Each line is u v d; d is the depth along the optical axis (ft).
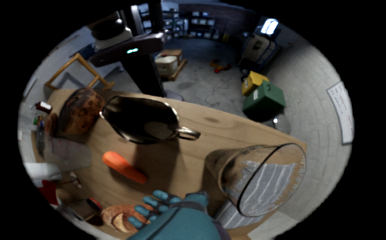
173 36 5.779
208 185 0.554
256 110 3.208
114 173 0.557
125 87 4.198
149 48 0.585
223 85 4.261
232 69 4.756
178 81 4.269
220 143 0.639
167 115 0.433
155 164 0.594
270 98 2.123
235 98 4.052
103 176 0.540
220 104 3.931
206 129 0.665
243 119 0.691
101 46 0.378
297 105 1.870
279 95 2.183
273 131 0.668
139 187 0.537
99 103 0.618
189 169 0.589
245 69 4.192
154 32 0.524
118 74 4.588
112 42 0.403
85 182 0.492
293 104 2.063
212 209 0.481
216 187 0.548
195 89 4.131
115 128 0.334
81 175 0.511
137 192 0.522
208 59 5.028
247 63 4.662
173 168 0.589
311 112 1.249
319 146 0.816
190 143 0.637
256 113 3.427
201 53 5.337
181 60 4.219
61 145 0.300
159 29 0.491
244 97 4.095
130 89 4.145
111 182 0.530
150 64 1.308
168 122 0.607
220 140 0.645
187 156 0.613
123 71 4.662
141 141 0.358
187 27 5.282
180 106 0.710
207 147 0.631
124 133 0.356
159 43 0.555
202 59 4.998
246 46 2.733
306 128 1.426
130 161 0.593
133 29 0.387
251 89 3.420
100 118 0.680
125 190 0.519
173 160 0.604
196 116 0.690
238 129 0.668
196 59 4.975
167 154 0.615
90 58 0.433
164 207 0.226
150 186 0.544
